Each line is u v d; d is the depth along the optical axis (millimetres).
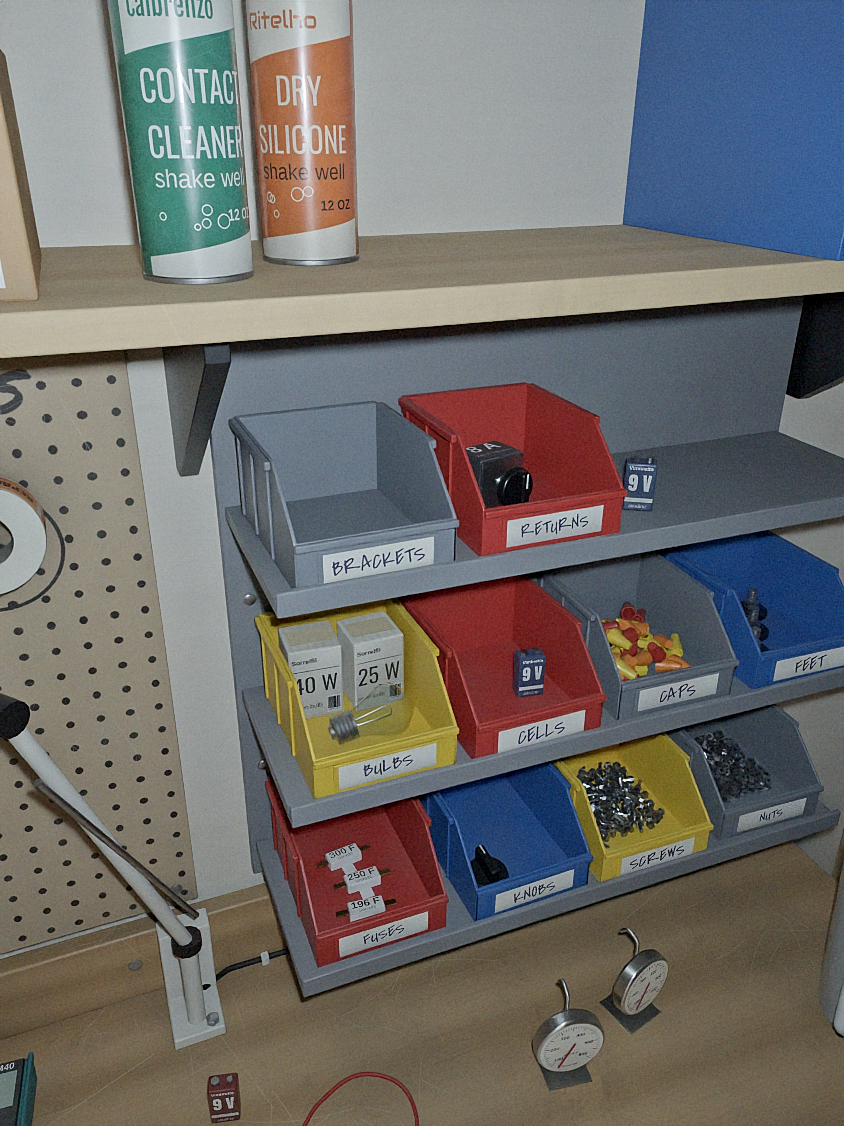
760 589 1031
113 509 752
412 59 720
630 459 778
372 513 769
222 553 817
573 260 630
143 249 540
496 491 772
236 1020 938
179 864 925
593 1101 863
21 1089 837
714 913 1064
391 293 520
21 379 687
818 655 889
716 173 714
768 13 645
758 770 1035
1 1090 833
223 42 498
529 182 794
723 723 1129
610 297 573
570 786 916
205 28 487
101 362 702
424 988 971
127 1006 953
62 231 679
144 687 829
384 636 817
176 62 486
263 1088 874
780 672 880
